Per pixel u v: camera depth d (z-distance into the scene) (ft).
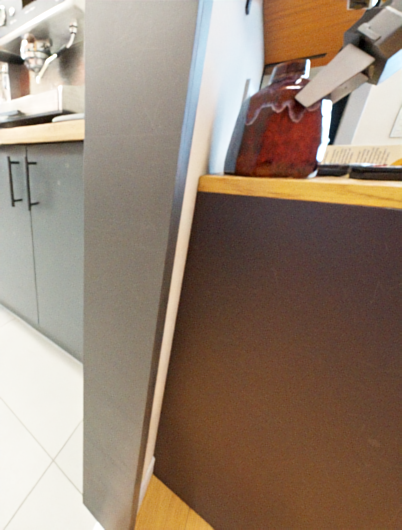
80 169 1.926
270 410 1.217
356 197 0.841
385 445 0.958
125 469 1.302
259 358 1.189
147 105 0.733
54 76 2.704
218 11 0.857
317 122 0.944
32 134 2.011
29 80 2.979
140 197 0.828
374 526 1.050
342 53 0.826
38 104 2.103
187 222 1.163
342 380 0.995
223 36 0.988
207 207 1.171
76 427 2.301
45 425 2.311
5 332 3.542
